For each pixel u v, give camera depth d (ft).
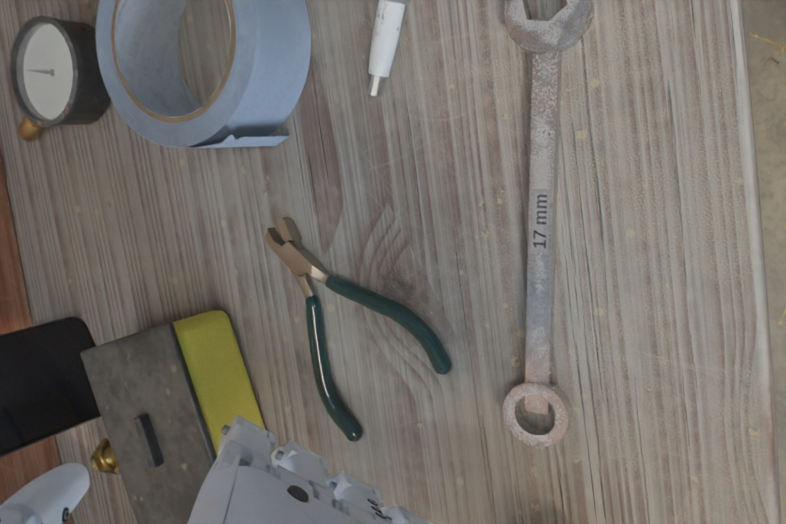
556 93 1.010
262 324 1.369
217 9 1.297
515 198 1.085
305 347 1.328
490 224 1.111
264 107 1.181
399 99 1.151
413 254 1.185
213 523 0.482
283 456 0.769
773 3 3.389
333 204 1.245
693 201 0.966
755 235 0.940
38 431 1.426
